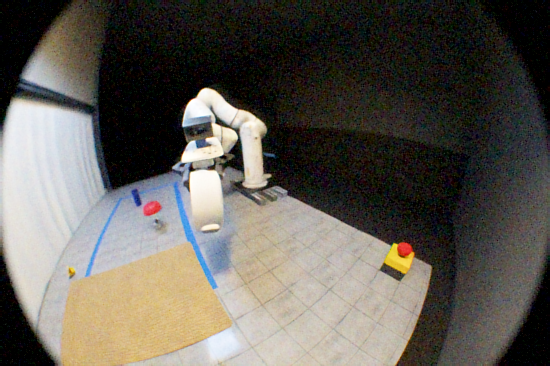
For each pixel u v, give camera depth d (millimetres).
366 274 323
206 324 217
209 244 448
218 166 310
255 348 186
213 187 244
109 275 249
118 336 116
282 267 373
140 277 284
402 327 170
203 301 266
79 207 450
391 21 1156
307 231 507
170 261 360
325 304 267
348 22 1616
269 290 310
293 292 303
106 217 531
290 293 301
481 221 566
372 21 1367
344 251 409
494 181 435
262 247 443
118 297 203
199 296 277
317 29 2060
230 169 1241
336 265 366
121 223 503
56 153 237
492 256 275
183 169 299
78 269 204
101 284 209
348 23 1648
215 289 304
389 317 203
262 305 274
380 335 174
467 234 787
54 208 218
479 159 776
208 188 240
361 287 291
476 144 864
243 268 369
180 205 682
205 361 147
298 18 1737
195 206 224
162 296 254
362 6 1064
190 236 478
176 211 629
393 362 112
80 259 243
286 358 168
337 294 286
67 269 171
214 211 241
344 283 311
